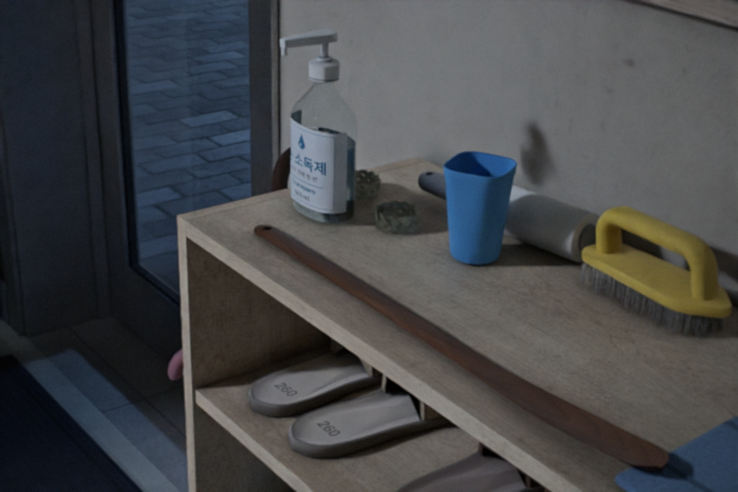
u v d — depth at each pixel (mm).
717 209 1207
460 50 1458
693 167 1219
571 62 1319
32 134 2789
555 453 968
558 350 1114
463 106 1477
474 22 1428
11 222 2849
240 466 1526
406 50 1540
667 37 1208
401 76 1561
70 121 2833
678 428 1004
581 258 1278
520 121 1403
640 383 1066
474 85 1453
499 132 1436
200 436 1472
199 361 1432
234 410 1402
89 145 2868
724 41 1155
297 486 1293
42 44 2730
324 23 1670
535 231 1283
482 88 1443
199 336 1420
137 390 2762
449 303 1192
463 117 1482
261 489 1560
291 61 1757
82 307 3021
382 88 1598
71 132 2843
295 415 1396
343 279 1209
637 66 1247
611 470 949
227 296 1423
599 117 1304
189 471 1498
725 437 979
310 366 1471
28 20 2693
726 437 979
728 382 1071
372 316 1164
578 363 1094
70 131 2841
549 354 1107
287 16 1738
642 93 1250
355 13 1608
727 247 1208
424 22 1500
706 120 1193
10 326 3005
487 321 1161
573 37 1308
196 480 1492
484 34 1419
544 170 1390
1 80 2703
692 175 1222
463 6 1437
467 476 1277
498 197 1229
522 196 1304
